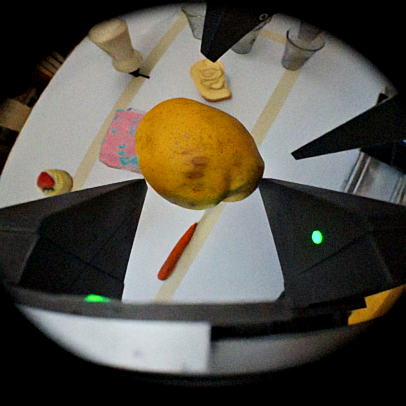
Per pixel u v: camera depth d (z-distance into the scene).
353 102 0.424
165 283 0.444
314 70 0.428
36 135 0.459
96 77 0.452
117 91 0.449
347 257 0.051
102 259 0.074
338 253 0.055
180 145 0.094
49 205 0.056
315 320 0.064
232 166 0.098
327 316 0.057
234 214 0.437
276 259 0.433
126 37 0.303
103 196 0.076
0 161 1.341
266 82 0.433
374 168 0.422
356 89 0.423
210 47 0.090
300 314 0.051
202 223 0.440
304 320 0.064
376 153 0.387
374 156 0.387
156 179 0.104
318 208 0.066
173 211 0.443
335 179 0.427
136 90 0.447
